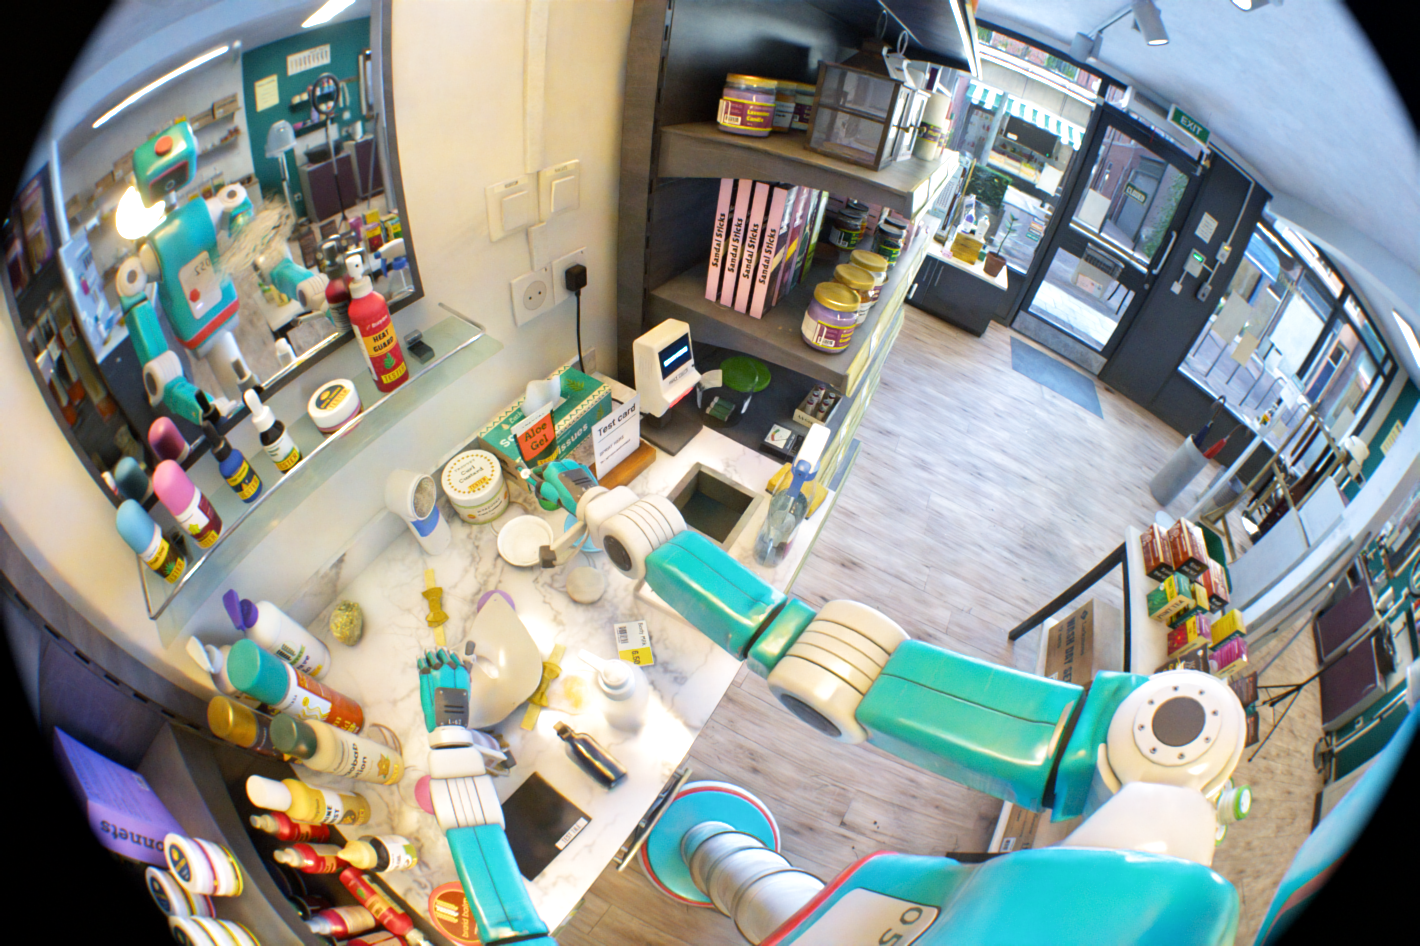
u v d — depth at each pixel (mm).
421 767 385
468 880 191
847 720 234
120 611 147
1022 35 2021
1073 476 2283
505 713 438
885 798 1098
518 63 430
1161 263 2369
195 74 97
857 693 243
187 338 215
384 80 288
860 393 1171
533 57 431
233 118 164
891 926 128
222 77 127
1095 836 89
